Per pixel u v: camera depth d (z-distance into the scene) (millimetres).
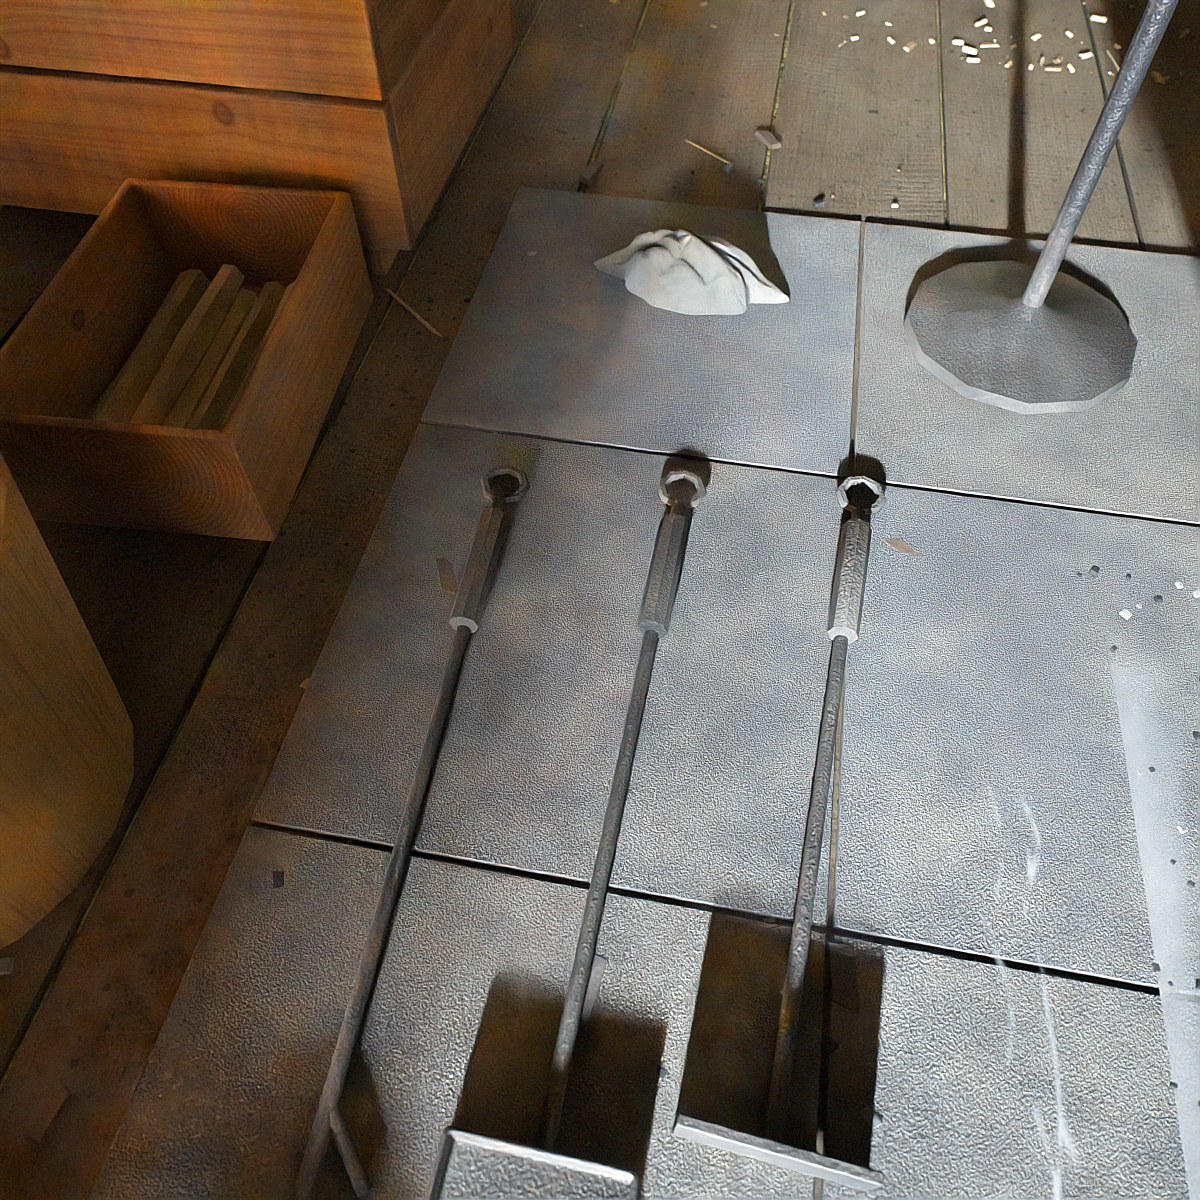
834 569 704
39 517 737
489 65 1042
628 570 704
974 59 1163
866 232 952
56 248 951
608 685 647
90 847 571
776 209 985
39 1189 483
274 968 539
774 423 794
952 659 658
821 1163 454
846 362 839
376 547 718
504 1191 474
